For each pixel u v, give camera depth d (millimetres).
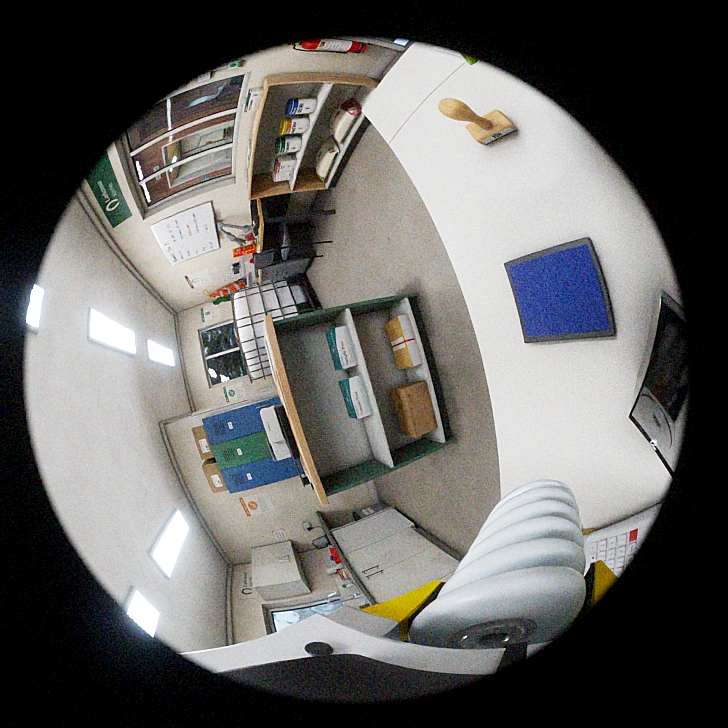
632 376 104
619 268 92
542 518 63
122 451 1501
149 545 1168
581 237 121
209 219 2290
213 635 847
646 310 73
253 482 2691
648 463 69
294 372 1602
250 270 3524
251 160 1343
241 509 2995
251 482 2683
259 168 1801
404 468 2507
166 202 1634
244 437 2711
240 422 2711
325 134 1561
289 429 1572
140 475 1699
